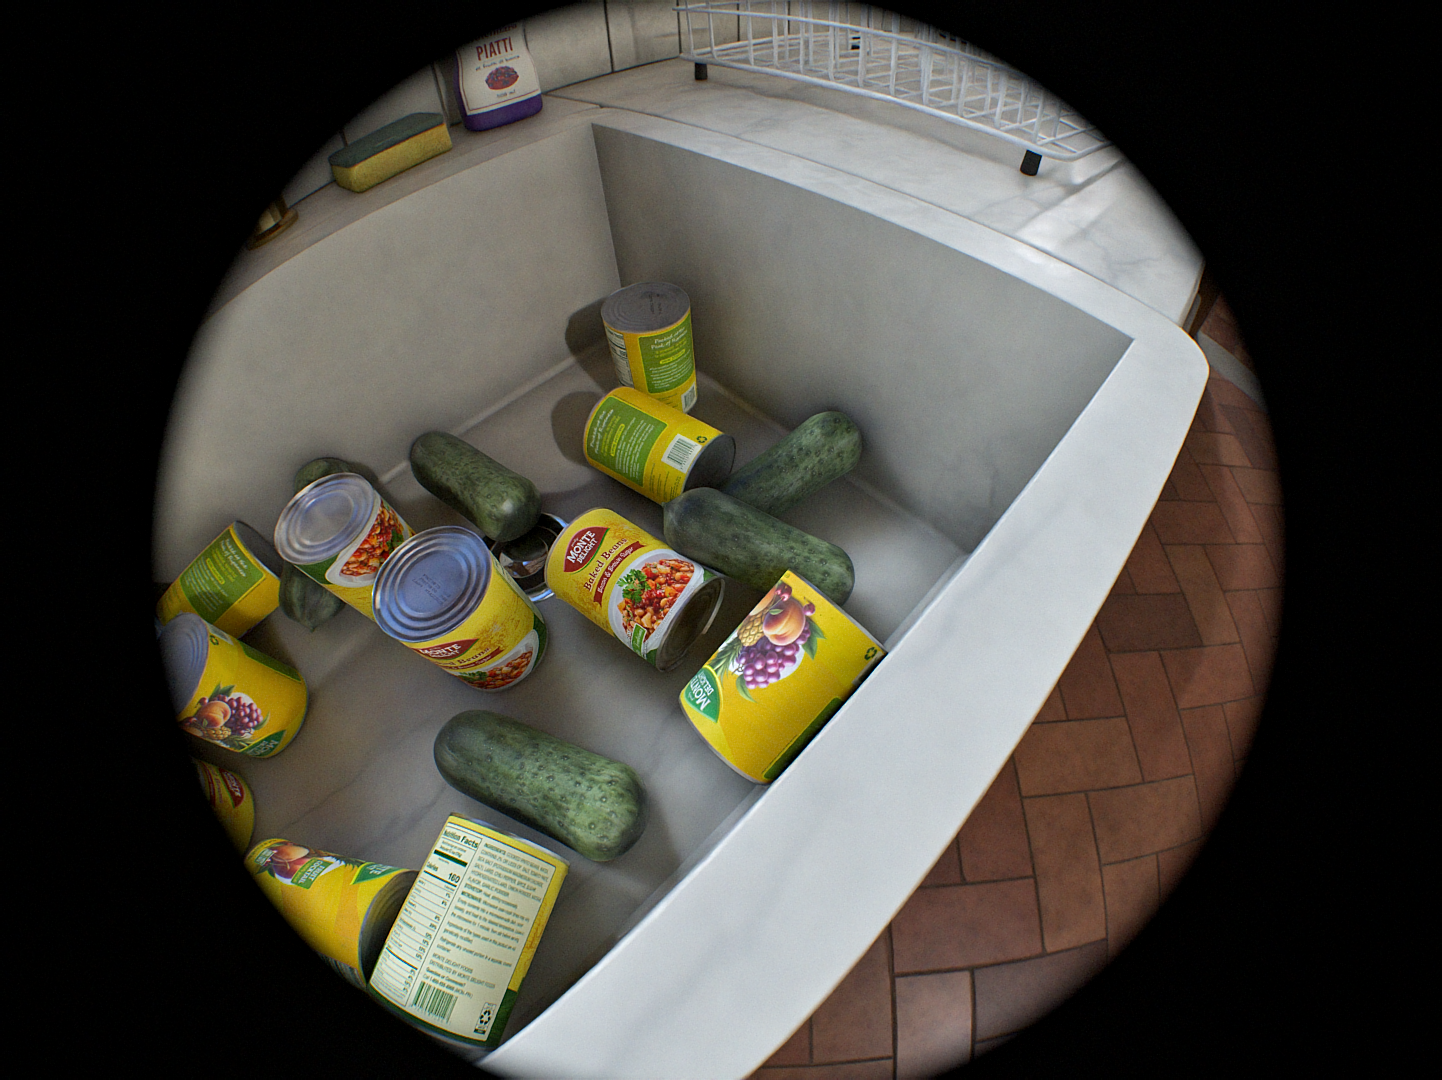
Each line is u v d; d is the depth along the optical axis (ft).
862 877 0.355
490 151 1.167
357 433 1.332
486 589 0.893
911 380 1.074
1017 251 0.812
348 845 0.952
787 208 1.014
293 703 1.067
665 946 0.335
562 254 1.457
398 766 1.043
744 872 0.360
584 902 0.907
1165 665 3.316
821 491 1.402
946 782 0.387
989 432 1.007
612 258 1.591
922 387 1.064
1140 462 0.555
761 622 0.893
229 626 1.093
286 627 1.227
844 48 1.799
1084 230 0.871
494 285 1.367
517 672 1.100
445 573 0.922
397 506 1.425
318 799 1.001
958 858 2.790
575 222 1.418
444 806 1.001
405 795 1.011
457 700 1.122
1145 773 2.942
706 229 1.225
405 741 1.073
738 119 1.198
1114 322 0.704
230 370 0.982
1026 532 0.508
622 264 1.595
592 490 1.429
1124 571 3.734
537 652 1.140
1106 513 0.517
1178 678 3.257
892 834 0.370
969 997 2.378
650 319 1.304
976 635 0.452
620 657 1.167
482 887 0.714
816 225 0.992
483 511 1.214
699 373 1.665
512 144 1.183
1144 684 3.255
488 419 1.599
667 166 1.170
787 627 0.856
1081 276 0.774
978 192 0.945
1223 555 3.766
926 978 2.458
